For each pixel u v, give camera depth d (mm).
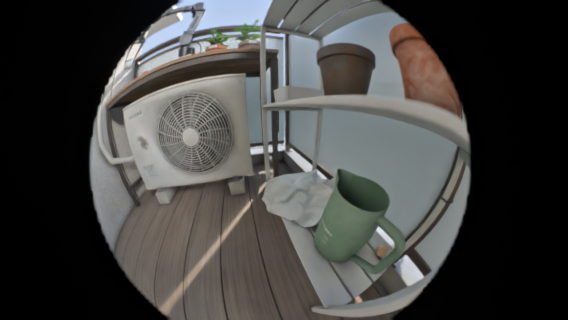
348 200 255
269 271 298
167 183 518
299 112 698
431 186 127
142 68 324
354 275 161
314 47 399
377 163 281
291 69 670
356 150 354
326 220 199
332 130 454
